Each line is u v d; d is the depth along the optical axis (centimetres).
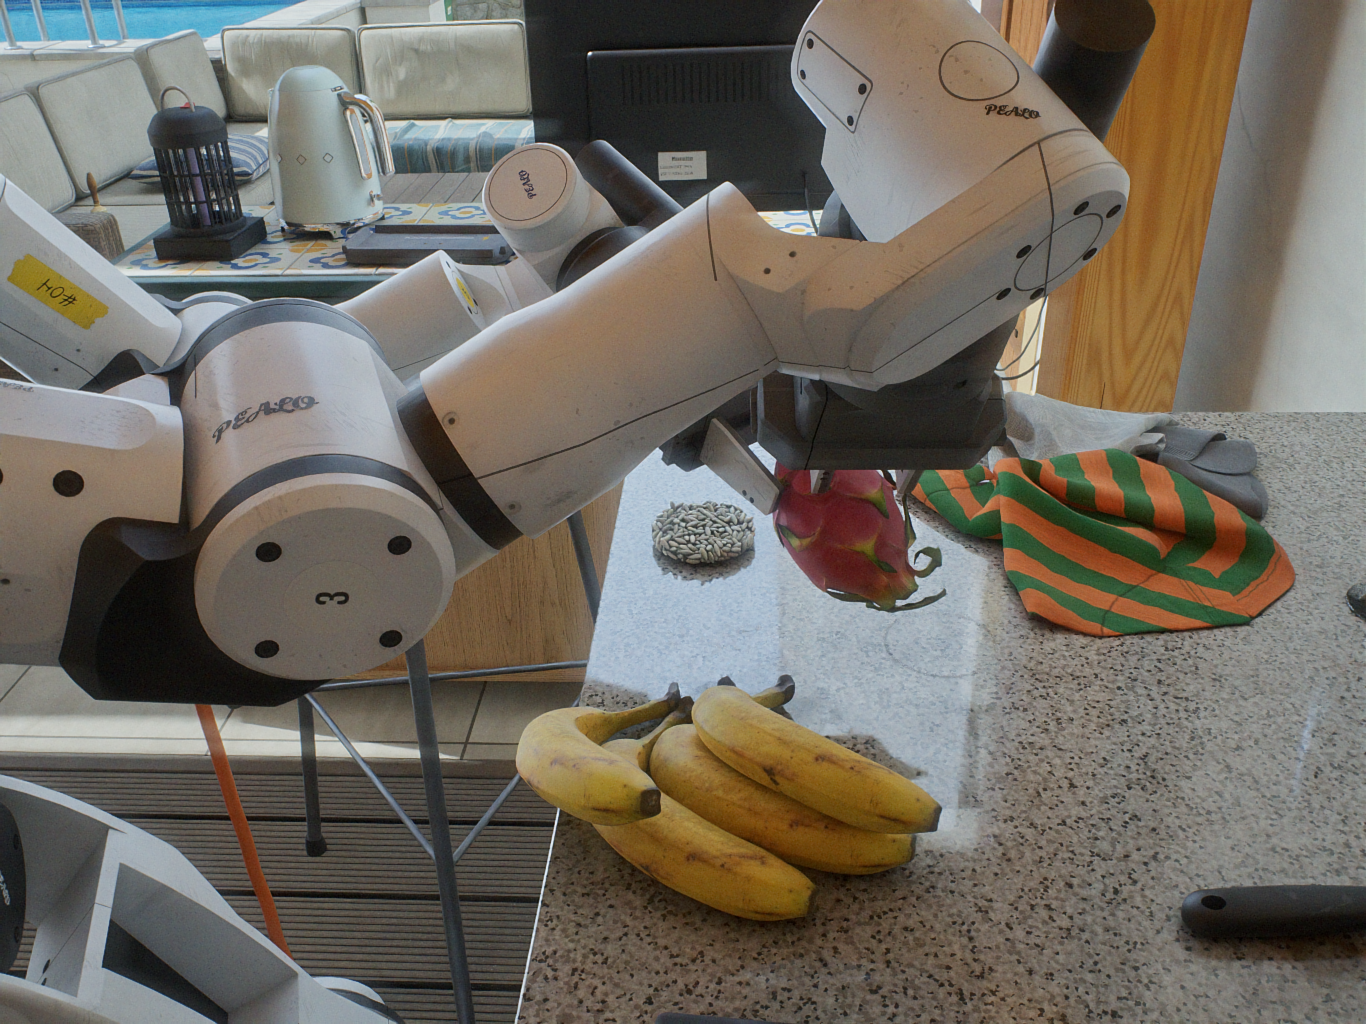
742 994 54.9
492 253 174.5
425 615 38.3
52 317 72.3
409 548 36.4
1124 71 40.8
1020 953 56.5
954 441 56.9
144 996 67.9
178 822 193.3
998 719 71.3
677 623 80.9
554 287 78.8
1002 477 89.5
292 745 208.8
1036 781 66.6
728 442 69.1
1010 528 86.2
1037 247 38.9
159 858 77.0
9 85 631.7
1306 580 83.3
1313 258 128.7
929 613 81.1
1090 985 54.8
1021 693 73.4
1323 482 95.5
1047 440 96.9
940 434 56.3
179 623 36.4
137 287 78.0
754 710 62.2
